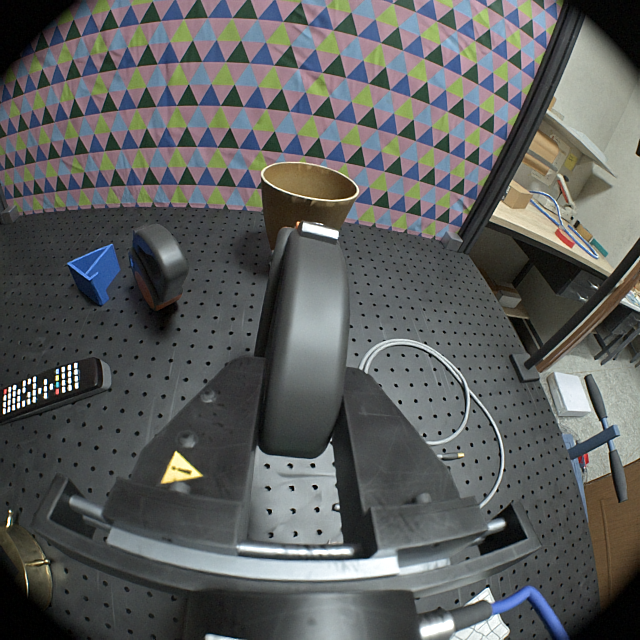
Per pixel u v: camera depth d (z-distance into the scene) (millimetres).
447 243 667
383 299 489
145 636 118
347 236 599
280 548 58
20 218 430
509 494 293
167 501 53
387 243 619
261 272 467
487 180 553
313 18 292
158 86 343
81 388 248
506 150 480
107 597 132
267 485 263
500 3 227
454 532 56
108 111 347
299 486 269
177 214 533
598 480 939
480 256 1672
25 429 204
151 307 354
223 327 380
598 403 468
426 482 78
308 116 442
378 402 110
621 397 1713
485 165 528
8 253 355
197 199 548
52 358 274
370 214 628
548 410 408
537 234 760
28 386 222
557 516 270
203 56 320
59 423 229
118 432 258
